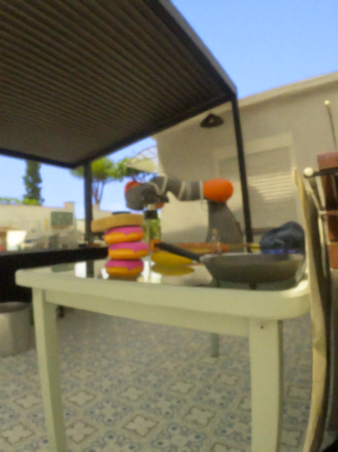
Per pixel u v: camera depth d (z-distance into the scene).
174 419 1.157
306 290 0.385
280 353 0.414
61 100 3.224
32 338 2.291
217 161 3.890
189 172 4.187
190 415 1.178
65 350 2.029
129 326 2.565
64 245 3.765
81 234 4.083
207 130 4.059
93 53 2.551
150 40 2.496
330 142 3.053
